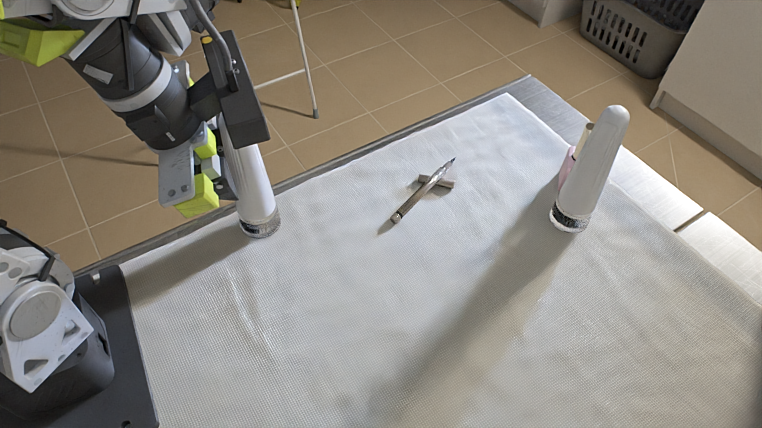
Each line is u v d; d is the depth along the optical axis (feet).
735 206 5.677
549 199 2.052
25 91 6.428
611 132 1.601
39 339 1.268
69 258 5.006
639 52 7.027
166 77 1.319
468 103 2.402
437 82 6.791
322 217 1.963
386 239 1.915
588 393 1.590
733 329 1.735
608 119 1.586
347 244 1.895
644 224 1.992
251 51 7.061
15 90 6.432
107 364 1.510
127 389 1.521
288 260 1.845
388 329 1.694
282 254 1.864
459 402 1.563
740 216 5.594
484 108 2.371
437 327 1.702
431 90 6.689
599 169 1.710
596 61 7.177
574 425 1.534
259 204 1.768
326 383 1.584
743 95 5.537
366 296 1.766
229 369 1.601
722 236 1.977
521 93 2.453
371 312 1.731
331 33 7.372
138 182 5.606
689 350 1.686
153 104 1.312
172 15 1.245
